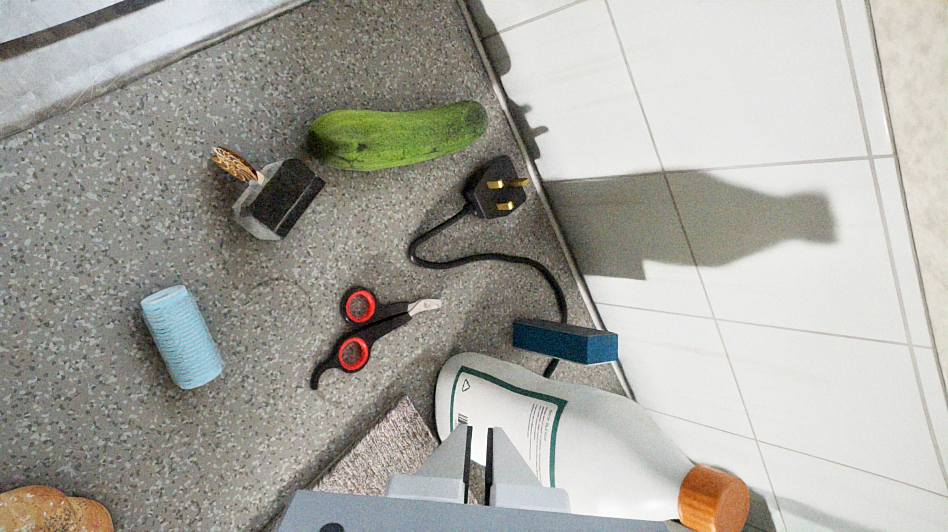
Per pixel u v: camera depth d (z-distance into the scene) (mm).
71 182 381
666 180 510
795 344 511
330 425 491
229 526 446
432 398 549
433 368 548
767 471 626
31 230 369
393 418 513
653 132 492
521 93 571
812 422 546
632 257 589
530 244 613
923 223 394
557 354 555
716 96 438
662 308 600
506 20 535
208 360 407
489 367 510
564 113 547
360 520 154
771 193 450
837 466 554
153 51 402
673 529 682
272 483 464
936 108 355
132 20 395
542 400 445
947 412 450
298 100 465
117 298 398
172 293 391
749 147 442
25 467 372
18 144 364
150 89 405
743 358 562
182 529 427
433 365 548
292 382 470
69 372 383
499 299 591
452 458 201
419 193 532
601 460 395
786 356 525
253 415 454
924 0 333
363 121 450
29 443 373
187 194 421
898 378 461
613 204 568
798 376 528
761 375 558
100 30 385
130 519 407
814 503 603
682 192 505
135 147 401
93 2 387
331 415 491
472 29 556
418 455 530
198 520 433
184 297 412
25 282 368
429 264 534
